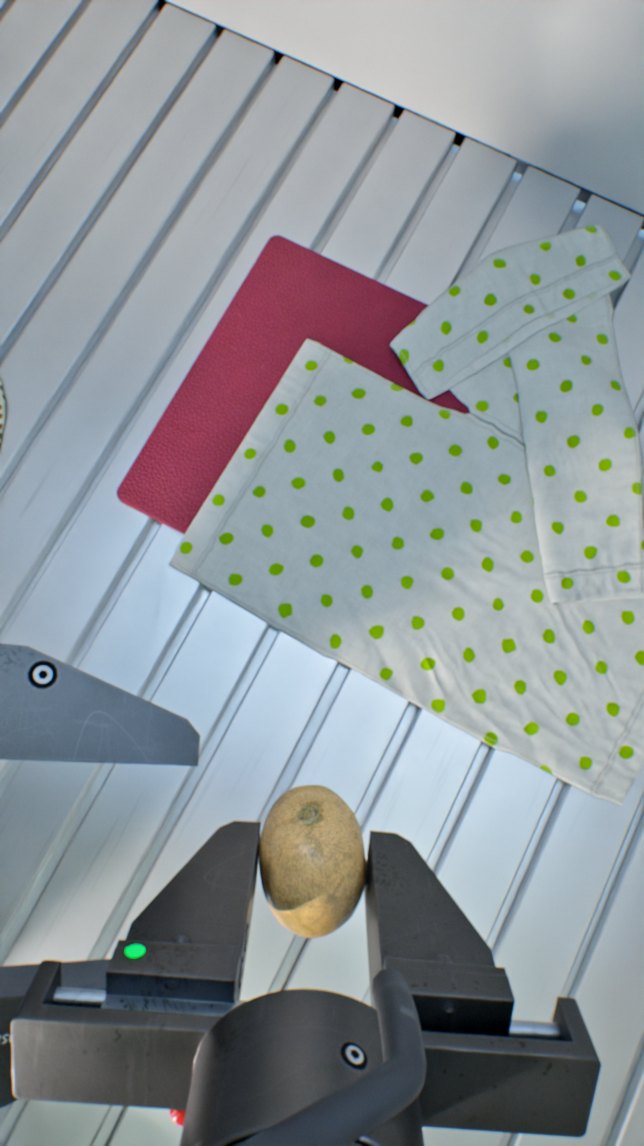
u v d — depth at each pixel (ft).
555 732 1.730
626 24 1.612
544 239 1.958
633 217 2.023
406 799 1.700
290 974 1.650
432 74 1.944
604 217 2.022
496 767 1.718
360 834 0.914
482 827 1.690
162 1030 0.636
